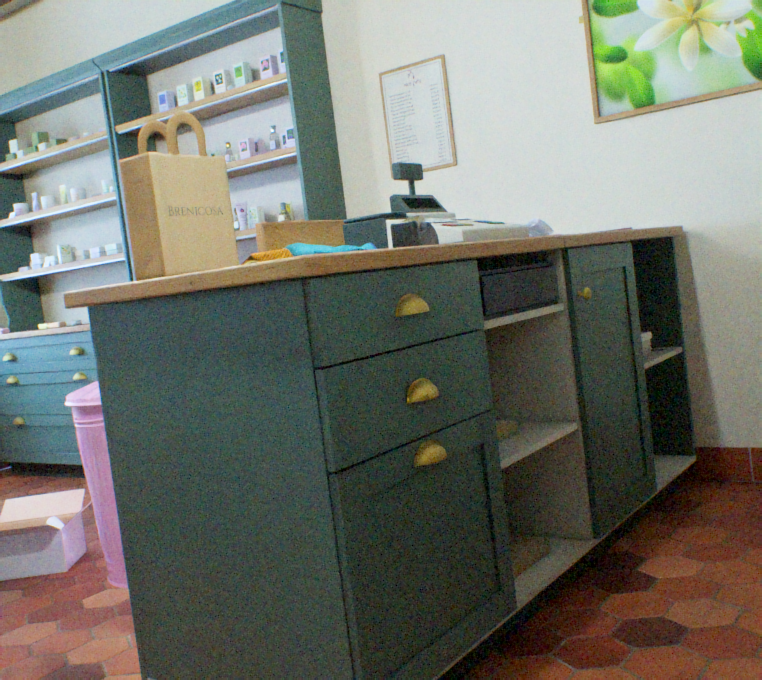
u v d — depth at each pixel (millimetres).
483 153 3508
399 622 1581
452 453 1749
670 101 3058
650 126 3114
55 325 4654
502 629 2026
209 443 1614
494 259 2383
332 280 1473
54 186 5121
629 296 2612
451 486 1752
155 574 1755
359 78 3809
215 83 4093
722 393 3086
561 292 2282
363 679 1474
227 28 3895
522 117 3392
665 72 3055
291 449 1497
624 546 2572
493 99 3453
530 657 1934
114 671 2137
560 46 3268
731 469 3101
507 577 1899
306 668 1542
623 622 2051
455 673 1852
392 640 1560
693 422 3157
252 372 1528
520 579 2105
